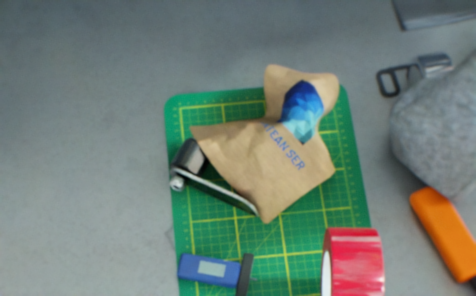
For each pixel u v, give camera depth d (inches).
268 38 45.24
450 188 39.97
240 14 45.86
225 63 44.68
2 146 43.02
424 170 40.09
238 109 43.45
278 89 41.09
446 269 40.10
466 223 40.97
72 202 41.76
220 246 40.60
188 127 43.10
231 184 40.91
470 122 37.54
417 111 38.42
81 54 45.05
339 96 43.64
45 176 42.33
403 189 41.72
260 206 40.63
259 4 46.09
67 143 43.02
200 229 40.95
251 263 39.77
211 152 40.82
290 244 40.57
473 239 40.65
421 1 45.73
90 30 45.63
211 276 39.46
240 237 40.76
